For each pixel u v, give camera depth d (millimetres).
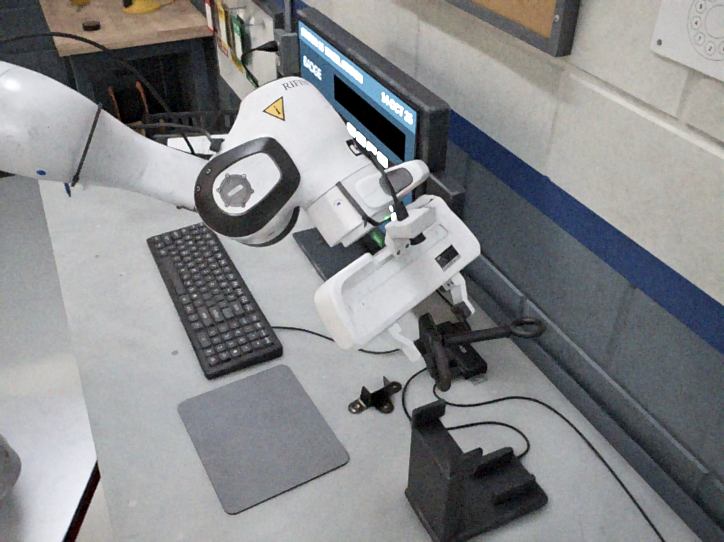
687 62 775
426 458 856
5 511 1130
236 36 2209
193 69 2771
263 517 940
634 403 1012
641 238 912
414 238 683
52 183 1649
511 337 1222
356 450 1030
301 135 700
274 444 1033
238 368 1157
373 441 1044
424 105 980
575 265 1051
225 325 1217
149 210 1556
